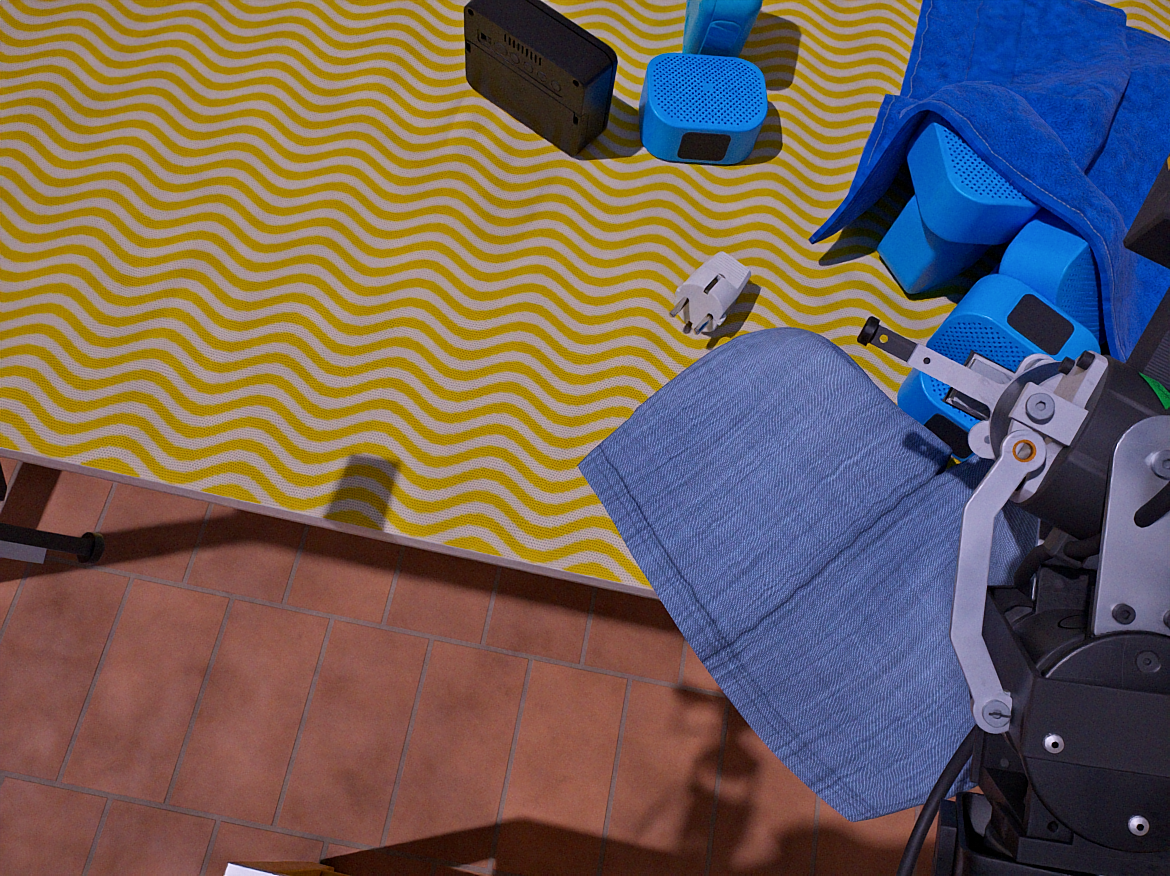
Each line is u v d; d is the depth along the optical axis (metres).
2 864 1.210
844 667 0.591
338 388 0.614
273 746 1.298
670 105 0.677
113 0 0.712
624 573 0.588
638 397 0.634
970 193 0.566
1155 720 0.276
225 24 0.714
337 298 0.638
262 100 0.691
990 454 0.418
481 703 1.348
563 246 0.671
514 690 1.359
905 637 0.588
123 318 0.616
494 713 1.345
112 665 1.314
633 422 0.624
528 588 1.416
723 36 0.690
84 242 0.634
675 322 0.658
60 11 0.703
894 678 0.590
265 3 0.725
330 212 0.662
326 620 1.368
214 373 0.609
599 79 0.638
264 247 0.646
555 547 0.590
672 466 0.613
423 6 0.740
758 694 0.601
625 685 1.378
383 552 1.413
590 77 0.631
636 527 0.595
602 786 1.323
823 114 0.742
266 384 0.610
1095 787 0.282
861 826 1.339
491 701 1.350
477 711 1.343
